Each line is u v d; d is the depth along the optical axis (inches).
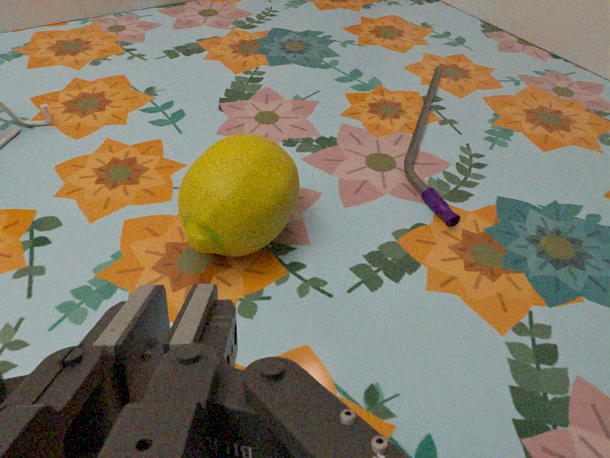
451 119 17.58
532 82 19.92
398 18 24.50
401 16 24.71
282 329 10.81
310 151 15.82
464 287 11.87
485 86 19.52
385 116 17.57
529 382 10.08
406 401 9.68
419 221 13.55
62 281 11.57
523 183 14.98
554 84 19.85
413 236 13.11
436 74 19.45
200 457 3.04
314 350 10.45
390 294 11.64
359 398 9.69
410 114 17.73
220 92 18.42
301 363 10.21
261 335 10.68
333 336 10.72
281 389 3.39
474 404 9.69
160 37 21.84
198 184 10.68
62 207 13.46
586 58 20.75
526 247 12.95
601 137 17.05
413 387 9.91
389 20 24.27
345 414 3.05
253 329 10.78
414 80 19.68
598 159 16.06
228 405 3.51
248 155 10.92
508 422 9.44
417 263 12.40
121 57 20.26
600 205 14.33
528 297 11.72
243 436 3.55
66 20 22.68
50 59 19.90
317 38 22.36
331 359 10.31
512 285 11.97
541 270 12.37
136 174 14.63
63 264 11.96
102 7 23.15
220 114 17.27
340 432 2.96
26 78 18.68
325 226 13.27
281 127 16.80
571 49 21.18
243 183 10.56
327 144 16.14
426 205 14.06
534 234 13.33
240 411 3.48
